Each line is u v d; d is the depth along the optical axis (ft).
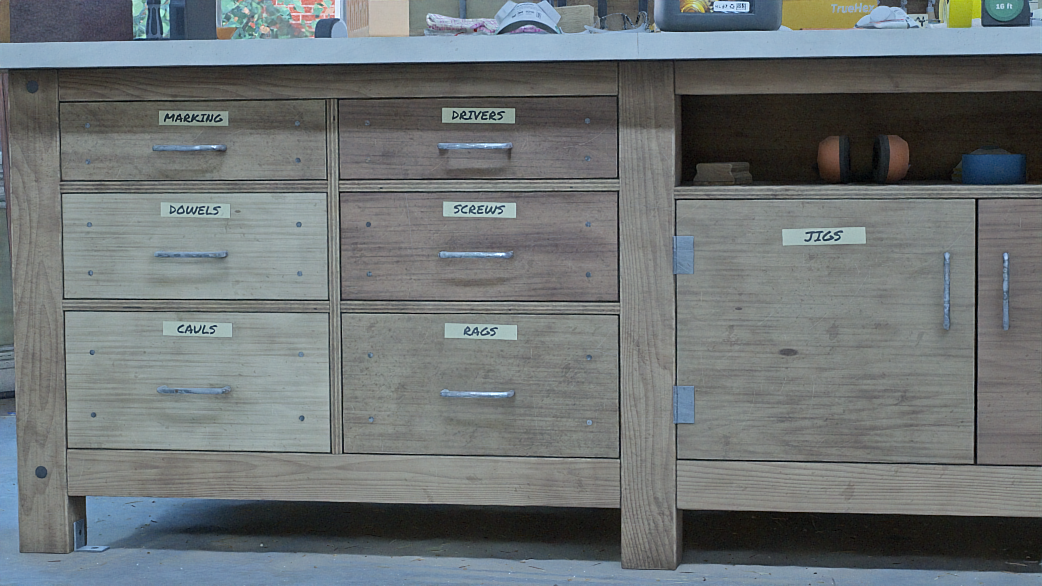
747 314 12.270
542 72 12.384
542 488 12.541
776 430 12.284
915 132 13.334
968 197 12.016
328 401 12.730
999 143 13.251
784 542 13.246
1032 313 11.996
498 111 12.441
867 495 12.218
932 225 12.059
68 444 13.029
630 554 12.473
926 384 12.121
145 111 12.810
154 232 12.849
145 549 13.209
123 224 12.879
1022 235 11.978
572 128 12.375
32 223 12.974
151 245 12.857
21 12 12.754
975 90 11.973
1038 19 12.289
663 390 12.378
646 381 12.392
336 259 12.666
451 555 12.937
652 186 12.313
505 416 12.551
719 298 12.292
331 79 12.601
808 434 12.254
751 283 12.255
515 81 12.414
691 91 12.243
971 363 12.071
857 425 12.203
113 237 12.895
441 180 12.527
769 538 13.377
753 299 12.259
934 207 12.051
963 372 12.082
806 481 12.273
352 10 12.806
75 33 12.811
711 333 12.312
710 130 13.552
